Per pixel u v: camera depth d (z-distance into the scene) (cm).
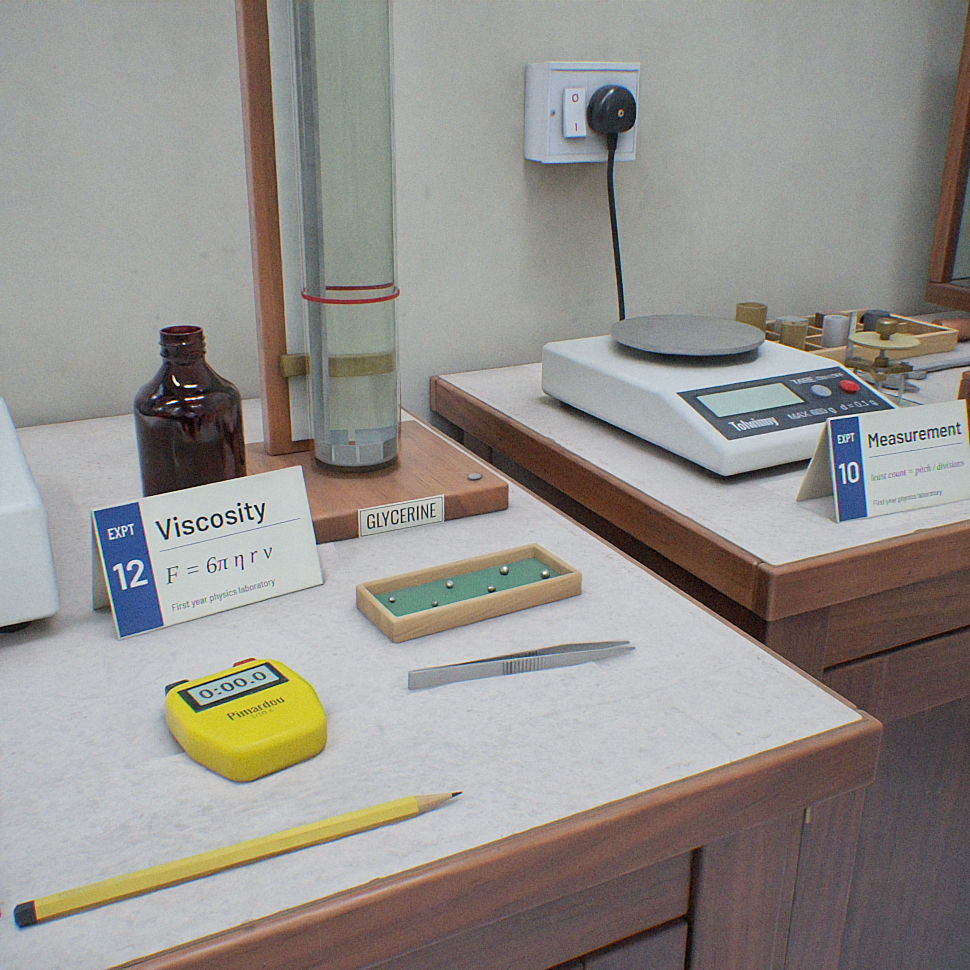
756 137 117.3
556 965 51.6
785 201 121.8
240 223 95.4
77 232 89.7
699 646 58.1
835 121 121.4
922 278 135.3
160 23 87.5
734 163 117.0
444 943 47.4
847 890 86.2
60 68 85.3
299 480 63.8
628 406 87.8
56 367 92.3
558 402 99.7
